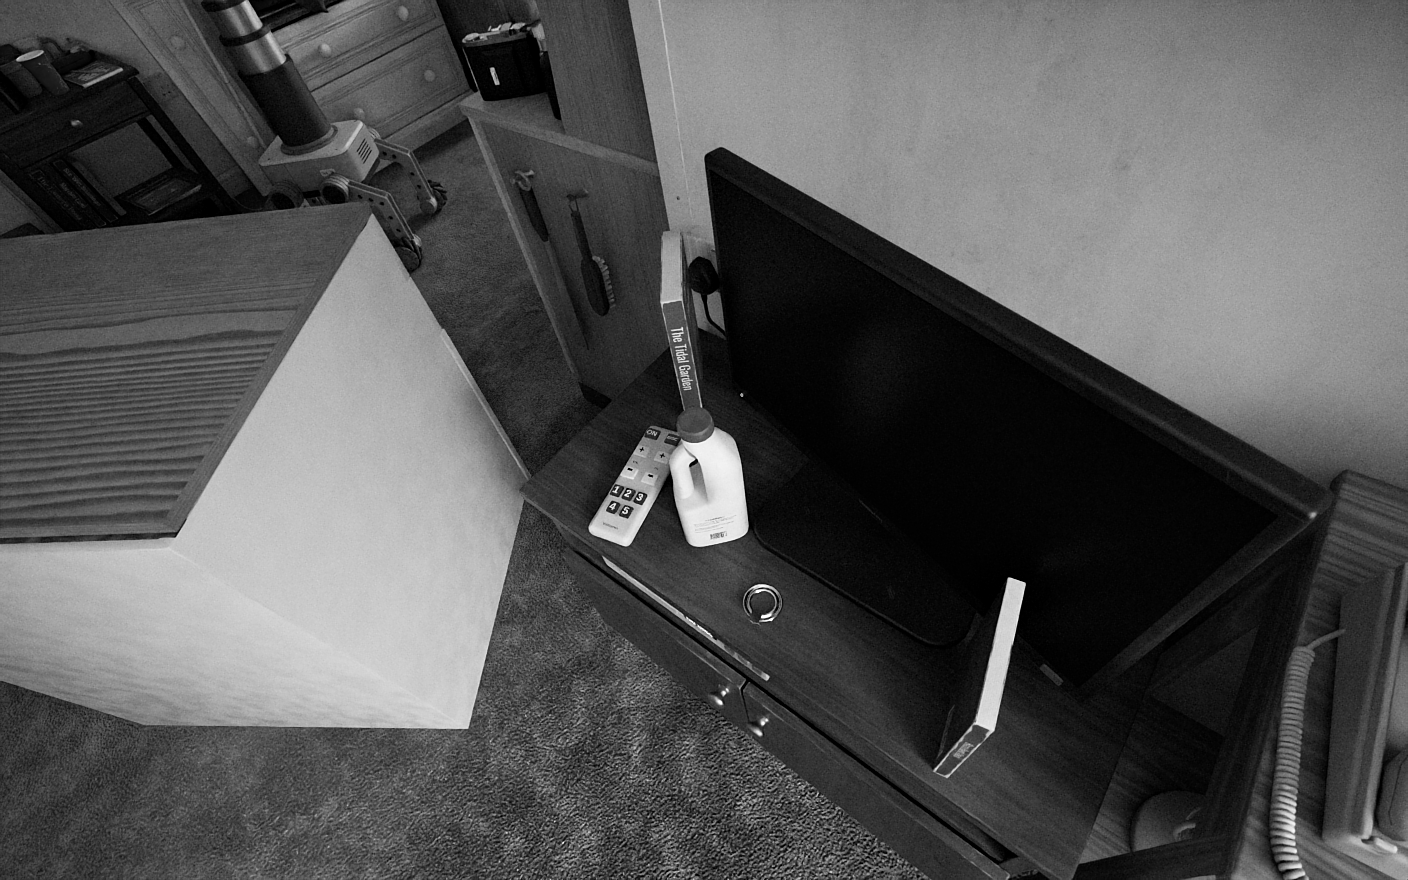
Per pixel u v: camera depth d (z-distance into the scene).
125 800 1.279
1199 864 0.483
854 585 0.749
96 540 0.684
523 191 1.178
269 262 0.943
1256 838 0.422
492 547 1.411
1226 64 0.455
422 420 1.153
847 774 0.839
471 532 1.319
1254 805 0.433
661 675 1.290
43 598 0.793
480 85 1.131
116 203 2.371
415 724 1.259
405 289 1.117
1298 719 0.449
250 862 1.179
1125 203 0.557
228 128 2.635
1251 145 0.477
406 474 1.097
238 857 1.187
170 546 0.670
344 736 1.299
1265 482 0.340
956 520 0.601
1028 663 0.688
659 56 0.766
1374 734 0.407
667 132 0.843
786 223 0.570
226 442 0.741
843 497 0.824
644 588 0.955
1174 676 0.858
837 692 0.696
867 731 0.668
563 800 1.173
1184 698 0.976
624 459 0.932
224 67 2.565
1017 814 0.607
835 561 0.771
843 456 0.723
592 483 0.913
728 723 1.217
